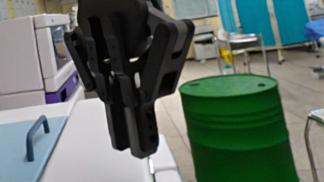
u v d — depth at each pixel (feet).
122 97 0.879
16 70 2.599
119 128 0.855
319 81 15.842
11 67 2.608
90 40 0.866
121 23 0.785
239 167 6.104
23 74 2.587
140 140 0.784
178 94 17.919
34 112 2.093
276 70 19.453
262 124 6.059
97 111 1.864
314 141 9.940
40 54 2.574
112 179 1.049
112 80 0.913
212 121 6.340
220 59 26.141
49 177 1.141
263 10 21.652
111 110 0.849
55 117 1.903
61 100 2.657
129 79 0.774
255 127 6.049
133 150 0.789
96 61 0.852
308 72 17.792
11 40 2.617
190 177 9.112
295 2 21.118
